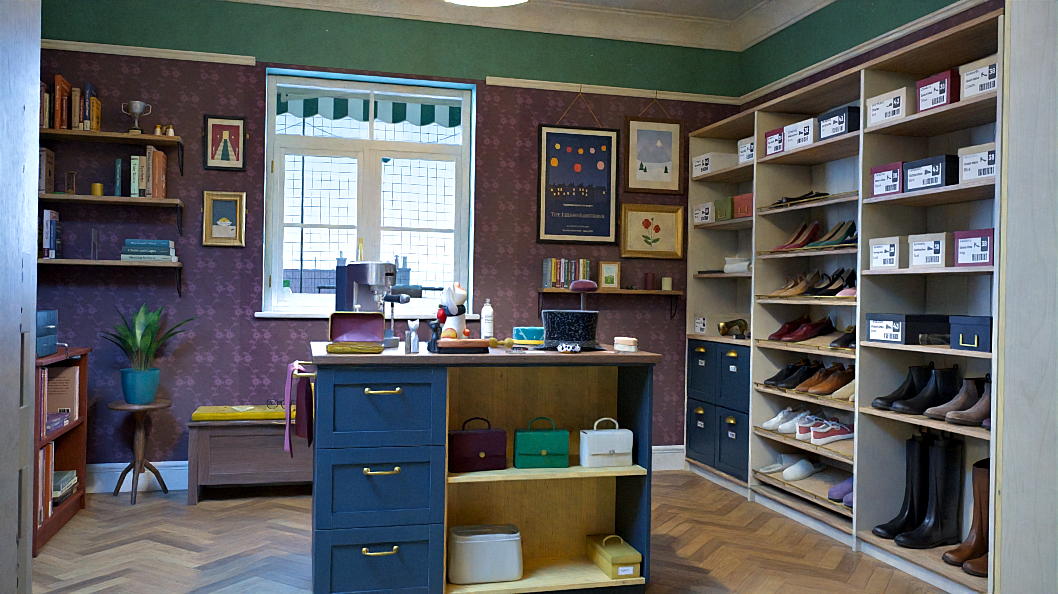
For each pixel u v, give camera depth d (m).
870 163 3.699
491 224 5.065
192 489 4.274
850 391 3.902
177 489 4.609
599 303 5.243
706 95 5.392
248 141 4.708
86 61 4.496
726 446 4.839
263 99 4.727
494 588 2.877
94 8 4.506
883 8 4.133
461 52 5.013
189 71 4.627
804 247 4.124
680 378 5.386
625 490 3.199
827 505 3.913
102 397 4.526
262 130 4.727
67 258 4.479
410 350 2.800
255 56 4.716
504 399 3.182
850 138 3.819
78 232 4.492
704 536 3.886
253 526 3.920
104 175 4.522
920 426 3.658
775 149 4.417
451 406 3.130
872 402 3.642
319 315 4.779
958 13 3.654
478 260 5.046
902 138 3.740
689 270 5.335
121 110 4.541
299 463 4.423
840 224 4.264
